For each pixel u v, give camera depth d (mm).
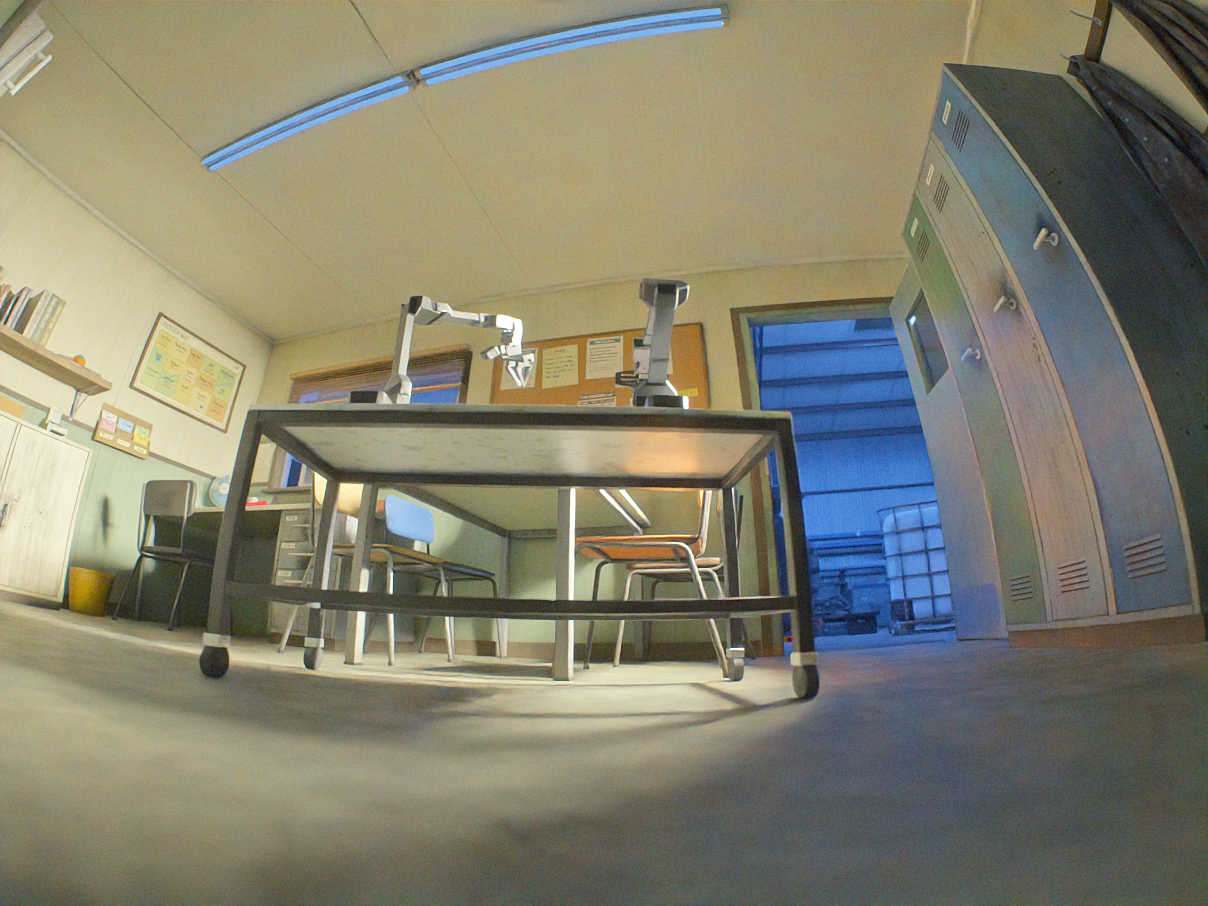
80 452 2016
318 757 407
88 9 982
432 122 2129
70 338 2217
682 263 3192
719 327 3057
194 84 1660
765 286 3096
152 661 868
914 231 1853
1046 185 964
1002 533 1449
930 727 506
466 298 3526
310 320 3677
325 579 1319
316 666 1230
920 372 2521
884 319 9412
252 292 3280
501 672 1603
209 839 191
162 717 435
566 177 2515
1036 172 983
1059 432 1106
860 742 485
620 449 1248
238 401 3550
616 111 2116
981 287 1415
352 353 3648
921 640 2601
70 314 2202
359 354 3626
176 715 460
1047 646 1164
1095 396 939
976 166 1245
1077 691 527
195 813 219
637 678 1446
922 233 1780
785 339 10056
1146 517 781
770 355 10485
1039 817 203
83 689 454
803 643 901
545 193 2622
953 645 1903
